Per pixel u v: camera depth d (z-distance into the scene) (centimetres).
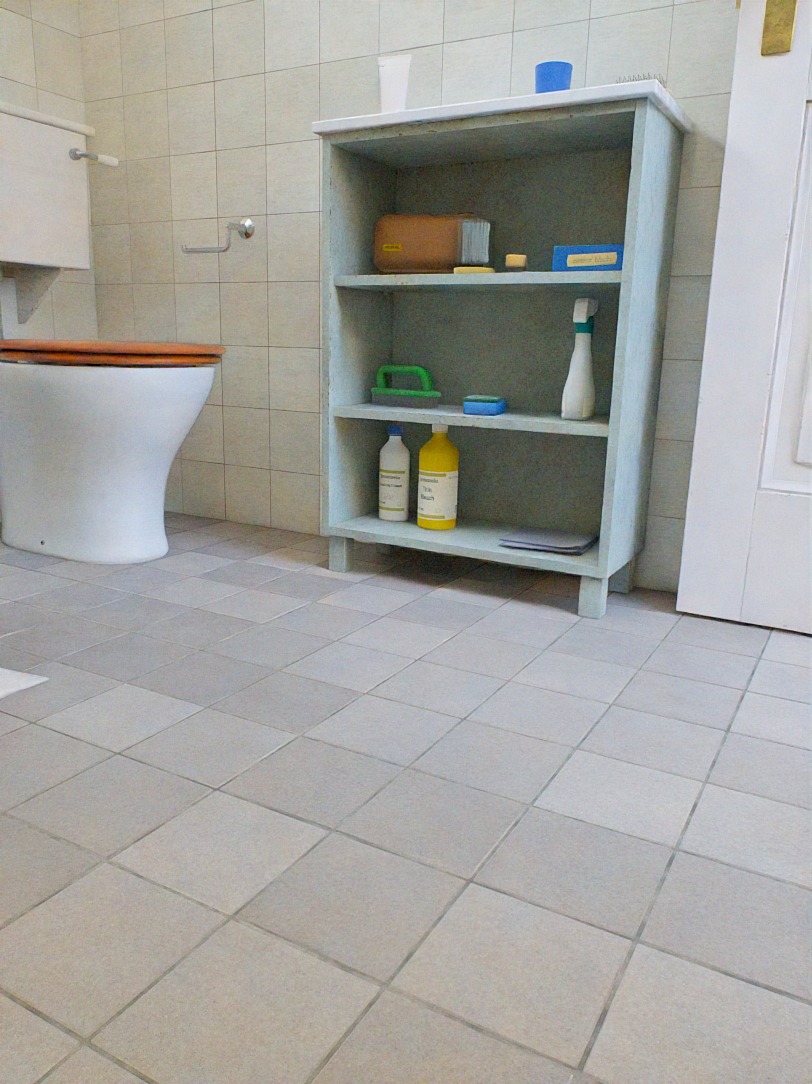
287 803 87.7
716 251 137.4
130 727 103.7
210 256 206.7
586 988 63.4
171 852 78.9
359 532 169.1
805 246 132.2
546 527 175.1
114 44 208.6
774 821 86.5
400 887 74.6
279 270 197.5
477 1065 56.5
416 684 118.9
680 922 71.0
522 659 129.2
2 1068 55.3
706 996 63.0
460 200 170.4
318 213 189.3
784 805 89.6
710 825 85.5
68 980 62.9
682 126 143.8
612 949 67.6
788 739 104.9
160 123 206.3
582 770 96.0
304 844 80.6
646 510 164.3
